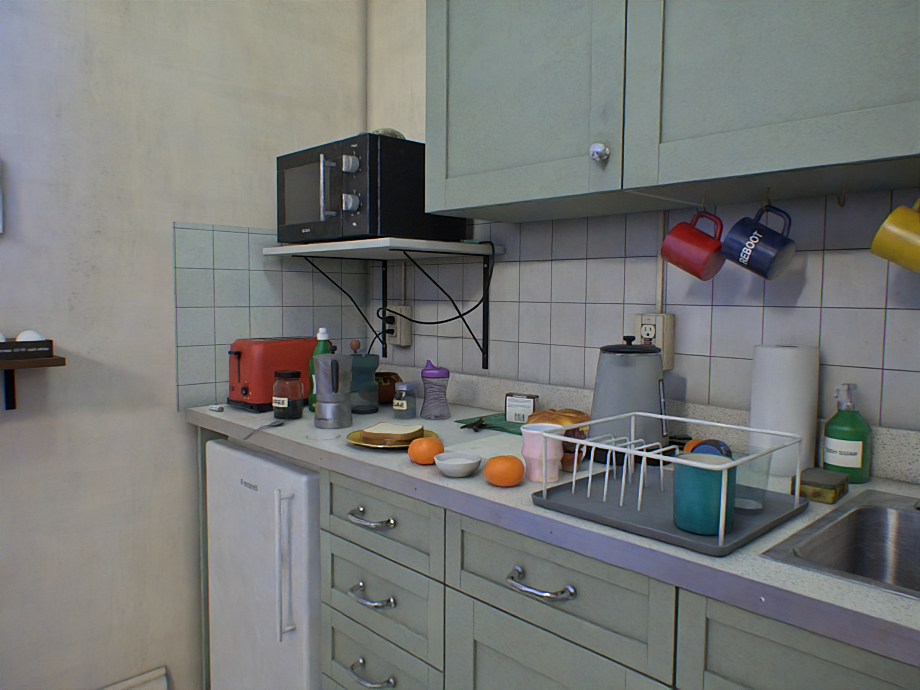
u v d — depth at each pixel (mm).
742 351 1423
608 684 976
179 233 1893
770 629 808
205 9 1907
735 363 1435
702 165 1135
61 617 1744
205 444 1939
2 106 1595
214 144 1947
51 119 1665
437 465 1219
